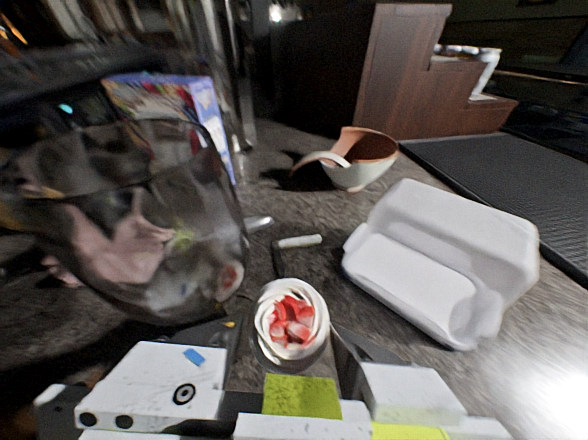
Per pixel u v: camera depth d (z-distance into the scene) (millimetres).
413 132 624
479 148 573
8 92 1367
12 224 293
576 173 471
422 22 444
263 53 1500
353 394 109
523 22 2952
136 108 309
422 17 438
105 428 70
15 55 1844
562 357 212
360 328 231
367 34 451
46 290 262
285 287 160
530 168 485
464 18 3747
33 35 6759
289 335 147
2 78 1347
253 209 385
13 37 5109
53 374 198
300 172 487
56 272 276
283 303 156
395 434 84
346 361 124
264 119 780
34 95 1412
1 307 246
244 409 76
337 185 429
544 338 225
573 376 200
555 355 213
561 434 171
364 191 431
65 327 230
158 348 96
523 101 1784
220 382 101
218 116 348
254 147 591
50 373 199
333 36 628
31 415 177
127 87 289
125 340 221
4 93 1345
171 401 75
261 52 1494
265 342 145
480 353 214
